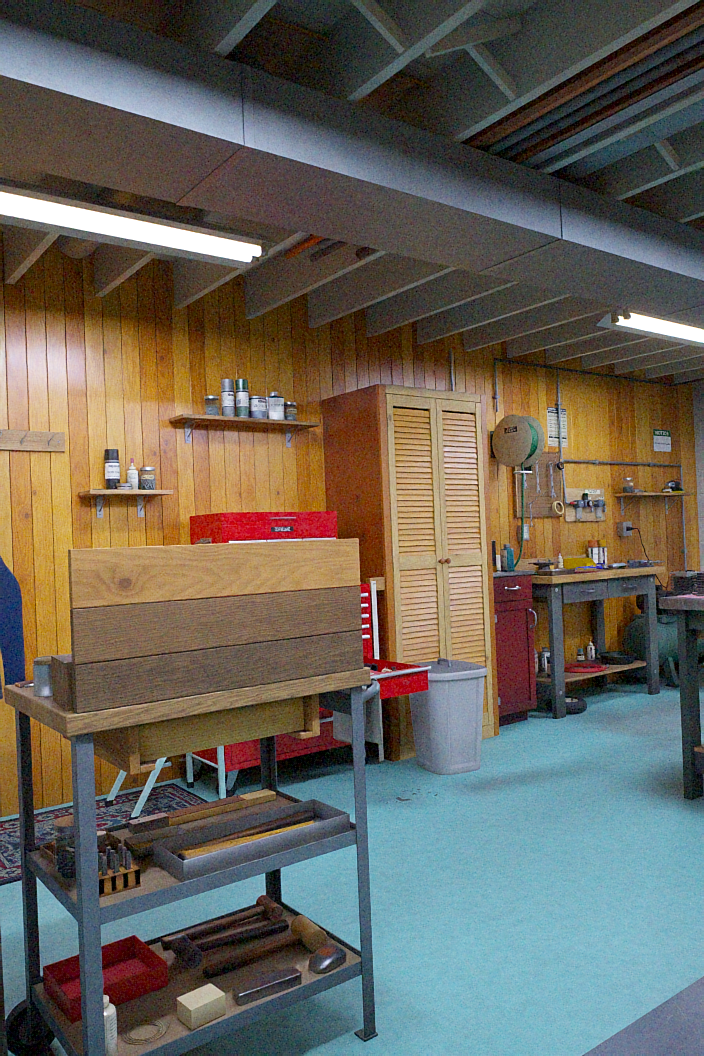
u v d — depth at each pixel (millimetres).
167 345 4037
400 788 3703
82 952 1480
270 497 4367
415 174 2340
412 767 4035
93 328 3818
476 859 2854
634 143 2603
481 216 2513
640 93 2232
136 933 2402
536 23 2180
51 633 3658
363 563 4309
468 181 2469
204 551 1630
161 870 1690
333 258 3651
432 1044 1818
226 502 4208
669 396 6672
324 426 4567
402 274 3890
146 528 3943
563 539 5806
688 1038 386
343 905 2535
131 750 1557
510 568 4864
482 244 2756
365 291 4125
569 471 5871
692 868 2701
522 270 3045
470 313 4656
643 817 3201
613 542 6161
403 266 3883
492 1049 1791
